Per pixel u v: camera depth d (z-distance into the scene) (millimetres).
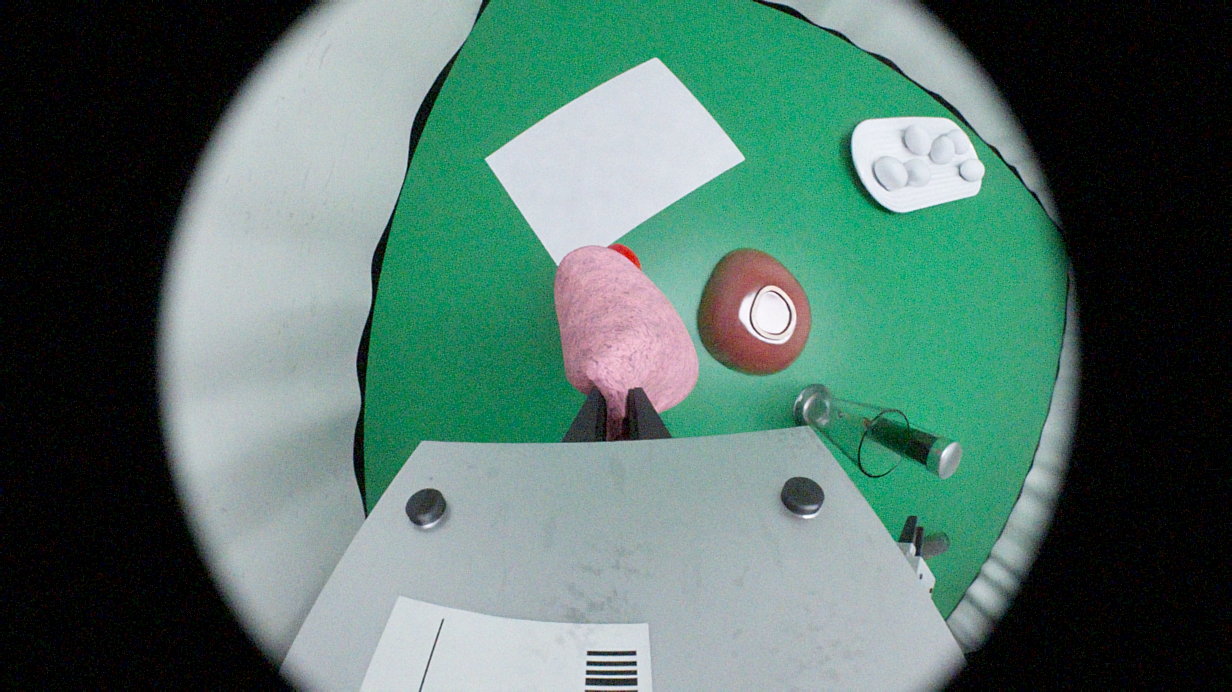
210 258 144
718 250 382
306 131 198
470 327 405
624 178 374
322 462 361
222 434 180
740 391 402
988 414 390
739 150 364
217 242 148
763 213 373
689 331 396
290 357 279
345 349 385
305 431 310
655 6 333
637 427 91
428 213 387
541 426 417
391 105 313
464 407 419
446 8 272
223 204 140
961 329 375
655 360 137
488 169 378
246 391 218
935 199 330
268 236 209
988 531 423
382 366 417
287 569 261
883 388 394
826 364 394
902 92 327
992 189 334
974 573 441
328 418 354
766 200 371
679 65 349
